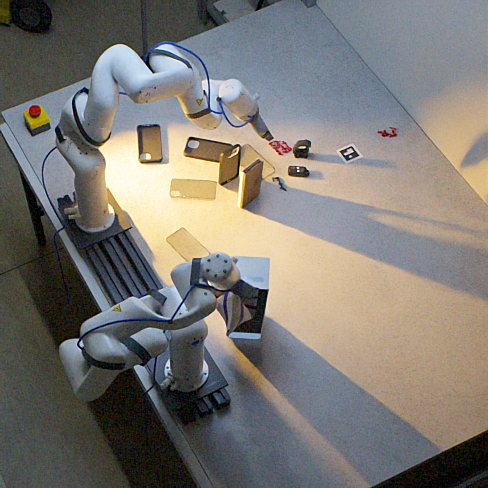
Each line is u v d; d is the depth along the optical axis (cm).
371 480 237.7
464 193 279.5
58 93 305.5
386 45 290.8
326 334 258.5
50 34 423.1
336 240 273.4
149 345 221.1
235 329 255.5
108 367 206.0
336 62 306.8
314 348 256.6
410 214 276.7
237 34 314.8
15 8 412.6
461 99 267.3
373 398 248.6
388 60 293.2
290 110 298.0
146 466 321.5
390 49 289.7
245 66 307.8
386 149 288.8
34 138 296.8
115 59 229.2
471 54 255.2
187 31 420.6
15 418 332.4
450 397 247.9
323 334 258.6
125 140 295.0
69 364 216.2
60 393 336.4
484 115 260.8
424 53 274.4
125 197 284.2
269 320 261.4
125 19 425.8
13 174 385.7
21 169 294.3
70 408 333.4
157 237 276.6
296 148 284.7
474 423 244.1
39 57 416.7
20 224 373.4
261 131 265.1
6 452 326.2
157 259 272.9
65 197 280.0
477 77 256.8
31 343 346.9
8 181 384.1
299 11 318.5
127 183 286.8
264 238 274.9
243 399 250.0
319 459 240.9
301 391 250.4
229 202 281.7
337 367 253.5
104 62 229.7
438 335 256.9
